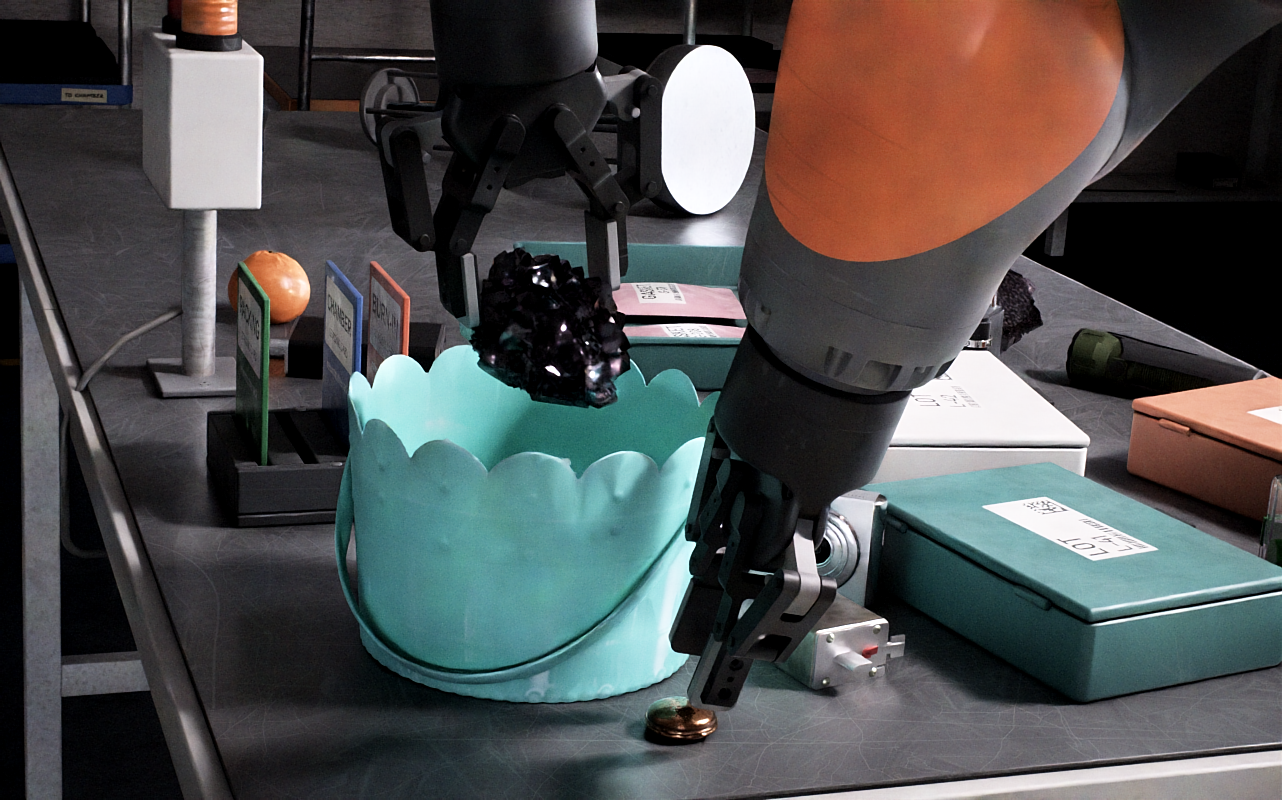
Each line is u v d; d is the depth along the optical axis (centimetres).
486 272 191.8
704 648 101.2
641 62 542.6
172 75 142.6
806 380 93.7
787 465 94.9
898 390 93.1
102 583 349.8
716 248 188.8
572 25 102.5
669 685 110.4
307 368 157.2
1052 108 85.3
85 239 193.9
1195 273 620.3
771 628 96.3
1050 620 112.3
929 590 120.8
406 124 104.2
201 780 98.3
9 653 321.9
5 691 309.5
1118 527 122.1
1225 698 113.4
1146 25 92.0
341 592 119.4
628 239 208.2
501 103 105.0
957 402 143.7
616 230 110.4
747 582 98.7
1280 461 138.3
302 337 157.6
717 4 607.4
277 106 576.6
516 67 102.0
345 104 494.0
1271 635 116.8
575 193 227.4
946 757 104.5
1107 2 86.7
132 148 235.2
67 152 230.8
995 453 137.5
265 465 128.5
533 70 102.2
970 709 110.0
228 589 118.7
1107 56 86.7
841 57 85.8
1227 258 642.5
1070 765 104.9
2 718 301.3
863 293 89.5
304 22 478.9
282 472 127.6
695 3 506.4
